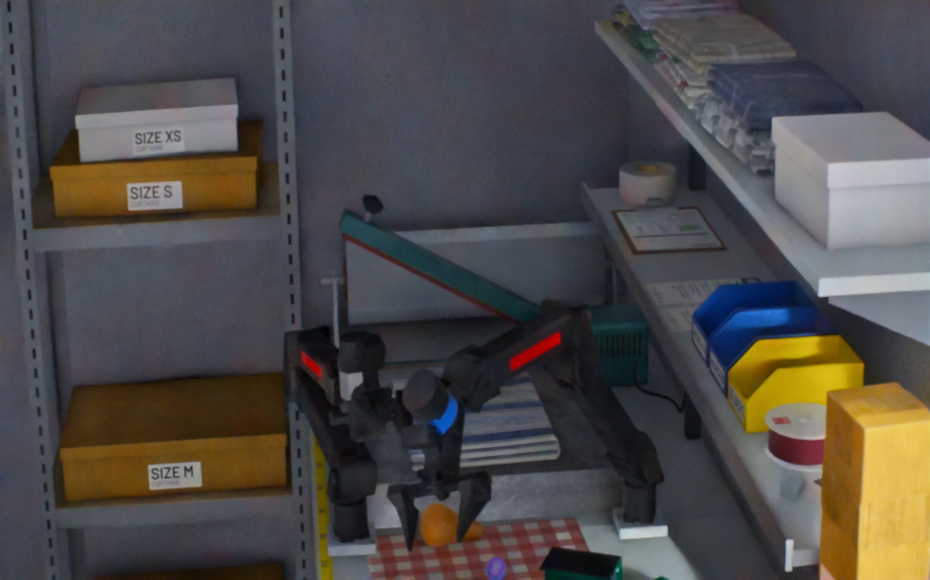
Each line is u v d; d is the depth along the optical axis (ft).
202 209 12.700
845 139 7.058
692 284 9.659
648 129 13.388
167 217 12.594
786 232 7.051
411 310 13.363
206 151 12.730
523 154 14.158
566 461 11.013
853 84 8.390
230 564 14.746
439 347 13.427
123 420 13.403
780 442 7.499
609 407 10.043
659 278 9.771
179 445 13.045
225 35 13.666
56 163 12.602
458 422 9.131
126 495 13.104
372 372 9.766
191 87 13.209
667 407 12.275
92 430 13.236
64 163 12.595
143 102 12.805
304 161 13.978
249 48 13.711
